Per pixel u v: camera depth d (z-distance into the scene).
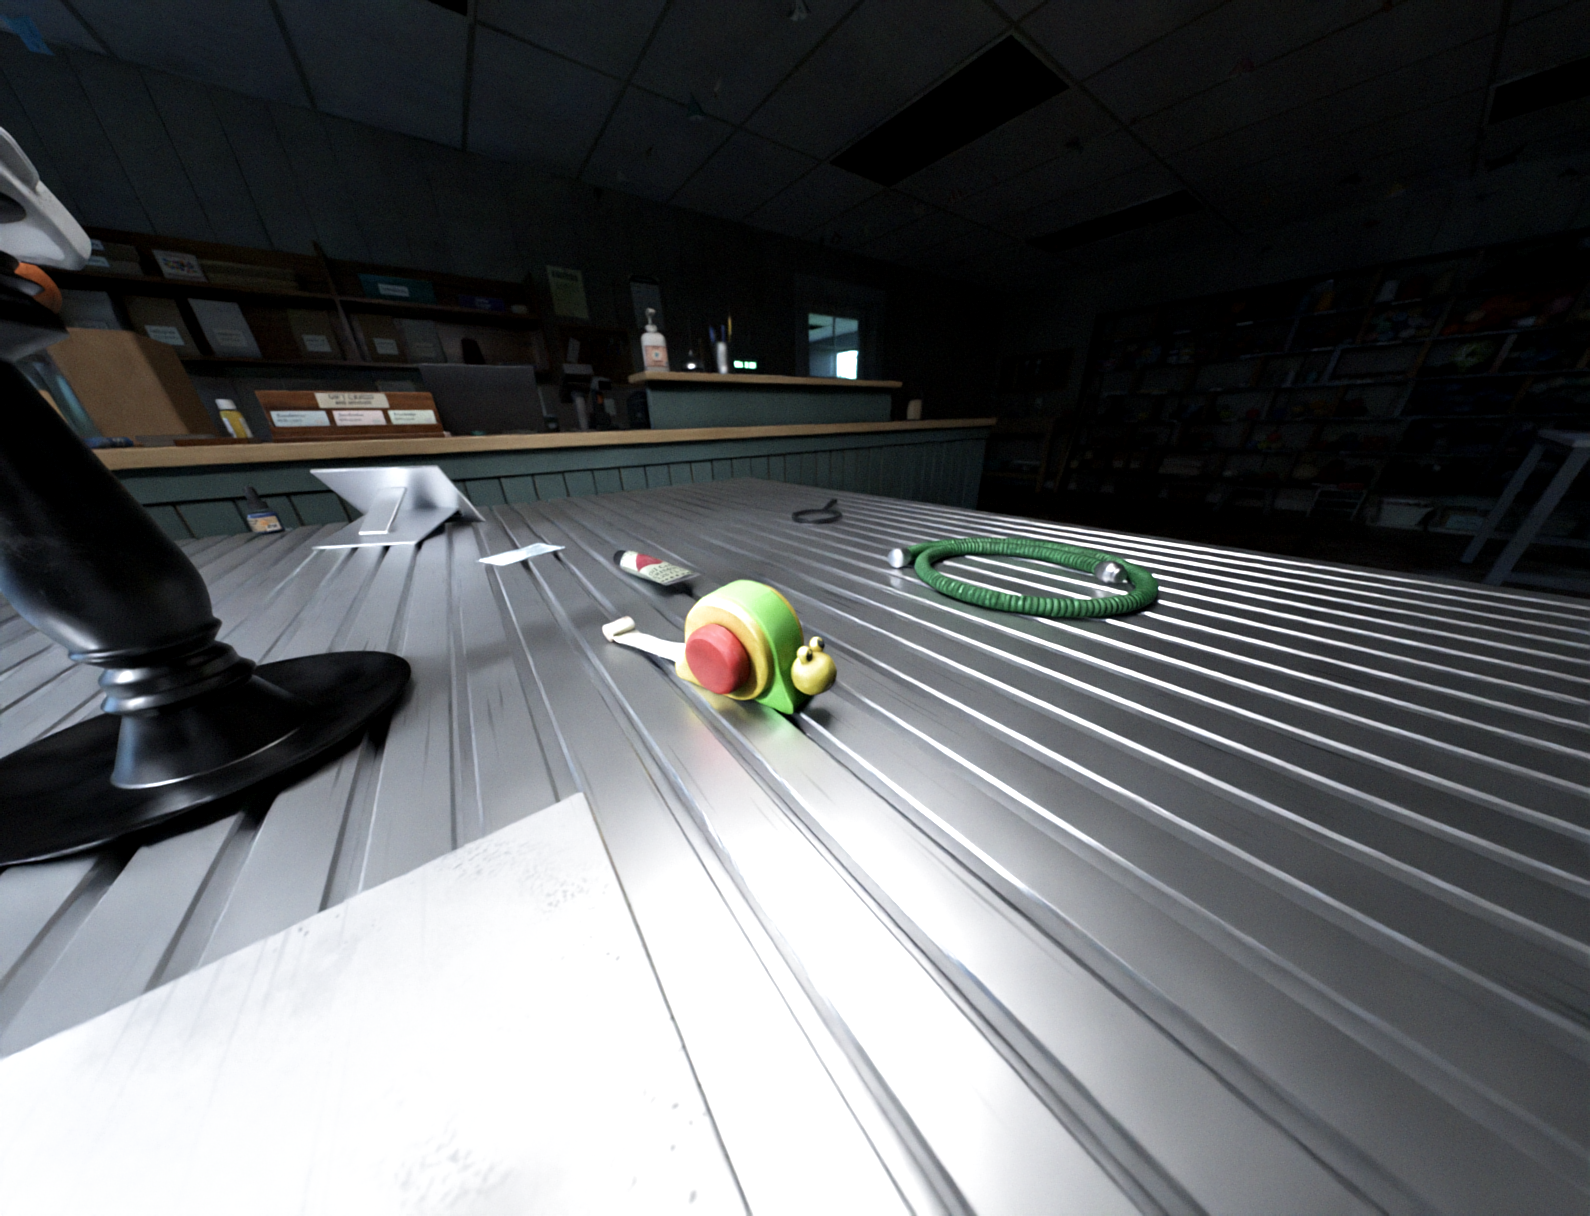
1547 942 0.132
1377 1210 0.093
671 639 0.326
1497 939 0.129
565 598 0.411
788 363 4.124
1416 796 0.177
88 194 1.872
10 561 0.167
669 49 1.849
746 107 2.203
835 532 0.625
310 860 0.164
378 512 0.656
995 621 0.339
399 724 0.240
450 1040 0.108
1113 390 5.080
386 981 0.120
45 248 0.317
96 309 1.859
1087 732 0.226
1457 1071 0.104
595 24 1.725
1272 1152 0.093
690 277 3.385
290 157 2.143
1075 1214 0.087
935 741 0.215
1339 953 0.127
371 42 1.775
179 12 1.626
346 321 2.244
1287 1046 0.109
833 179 2.883
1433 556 2.813
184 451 0.821
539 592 0.432
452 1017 0.112
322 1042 0.108
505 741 0.224
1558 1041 0.113
